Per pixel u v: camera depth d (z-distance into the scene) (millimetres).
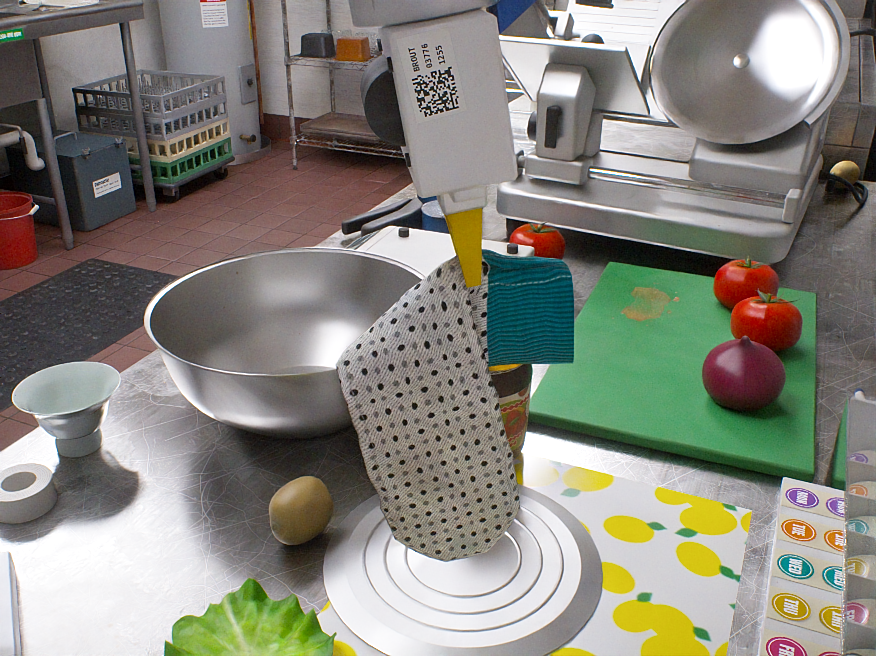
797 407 784
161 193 4169
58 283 3199
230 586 595
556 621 562
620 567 614
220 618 559
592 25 1289
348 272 878
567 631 557
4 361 2676
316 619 557
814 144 1172
